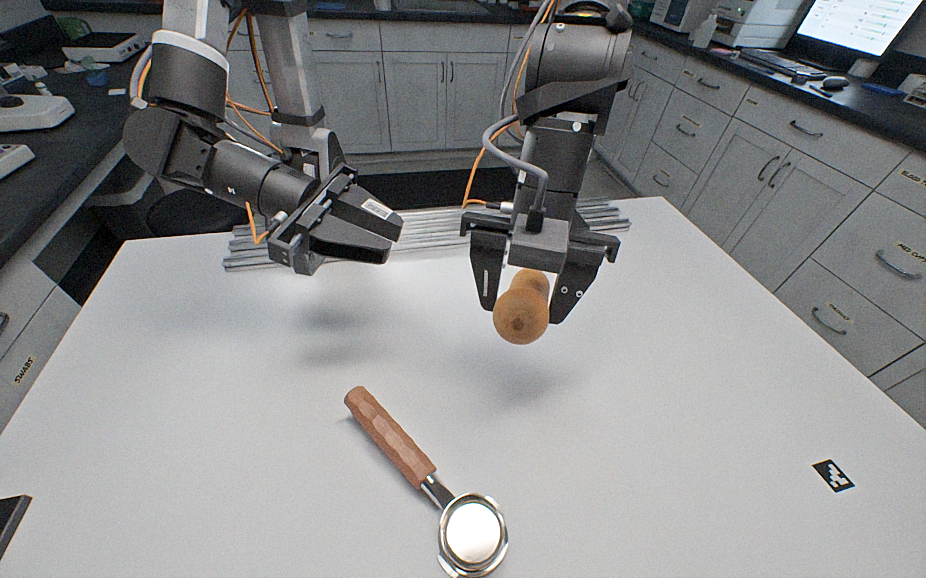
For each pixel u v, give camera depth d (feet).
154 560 1.105
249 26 1.424
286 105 1.611
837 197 4.556
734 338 1.878
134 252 2.042
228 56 6.544
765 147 5.279
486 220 1.111
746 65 5.396
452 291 1.986
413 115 8.064
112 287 1.853
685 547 1.217
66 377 1.498
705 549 1.217
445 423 1.464
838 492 1.372
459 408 1.513
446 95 7.925
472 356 1.698
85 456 1.295
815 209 4.803
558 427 1.482
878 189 4.155
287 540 1.161
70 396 1.444
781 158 5.092
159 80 1.051
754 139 5.413
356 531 1.190
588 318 1.911
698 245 2.434
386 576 1.114
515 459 1.382
